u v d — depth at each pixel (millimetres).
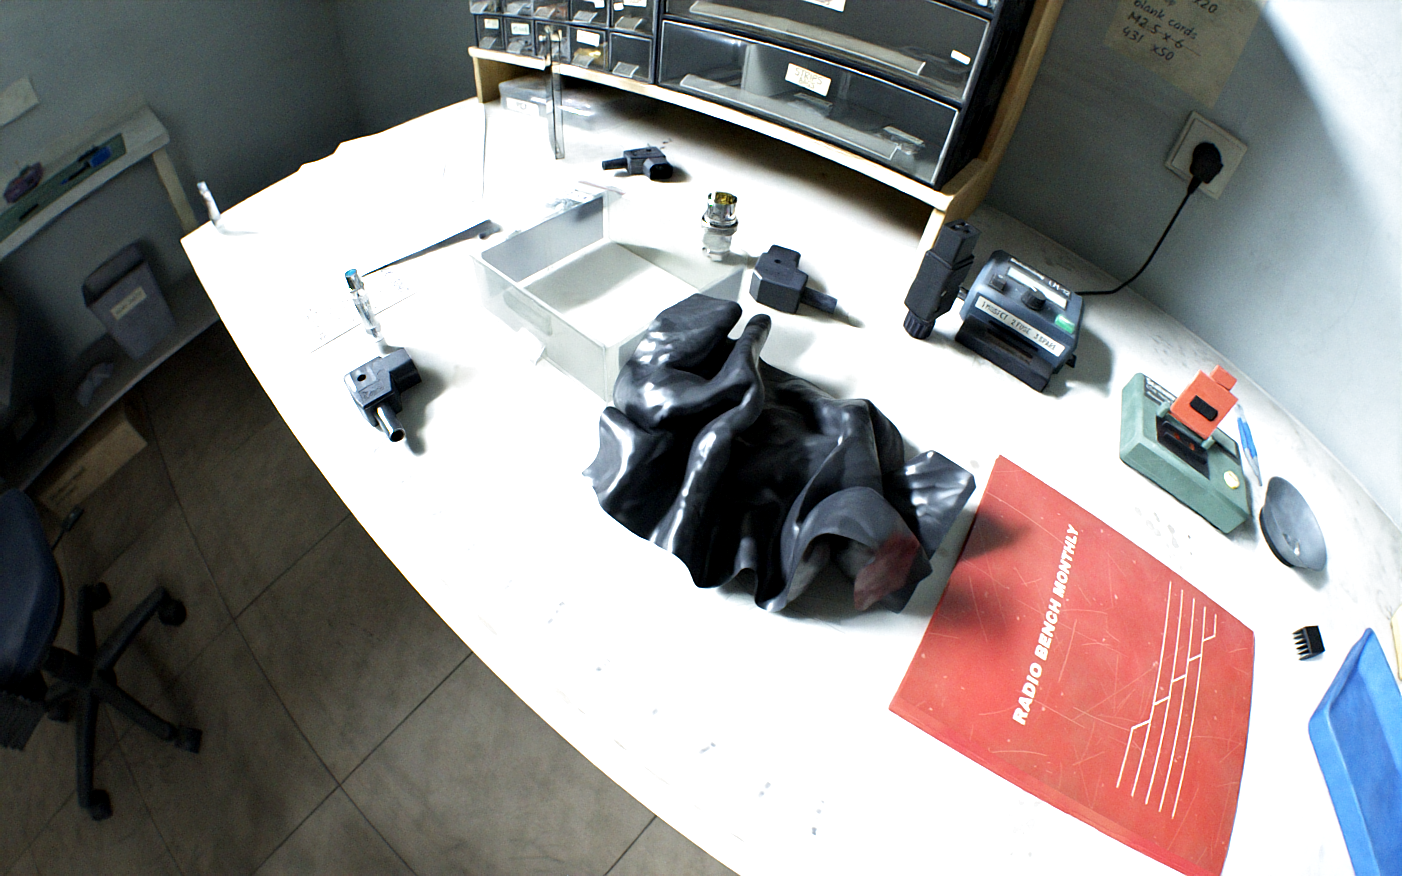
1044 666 254
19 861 363
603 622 261
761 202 529
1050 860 195
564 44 540
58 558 817
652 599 271
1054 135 518
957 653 257
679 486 296
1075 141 505
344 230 449
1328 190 307
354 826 695
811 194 554
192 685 764
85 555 849
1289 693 242
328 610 927
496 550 277
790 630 267
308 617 910
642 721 233
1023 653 259
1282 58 268
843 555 261
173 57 853
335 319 372
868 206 554
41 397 886
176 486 1024
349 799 723
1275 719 231
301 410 317
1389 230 265
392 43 1151
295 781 716
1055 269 538
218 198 1261
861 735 236
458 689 882
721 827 207
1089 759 221
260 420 1180
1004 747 227
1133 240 528
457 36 1002
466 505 291
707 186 540
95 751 599
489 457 312
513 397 341
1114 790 209
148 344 1025
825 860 199
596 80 529
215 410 1180
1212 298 490
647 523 290
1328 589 301
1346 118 247
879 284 460
